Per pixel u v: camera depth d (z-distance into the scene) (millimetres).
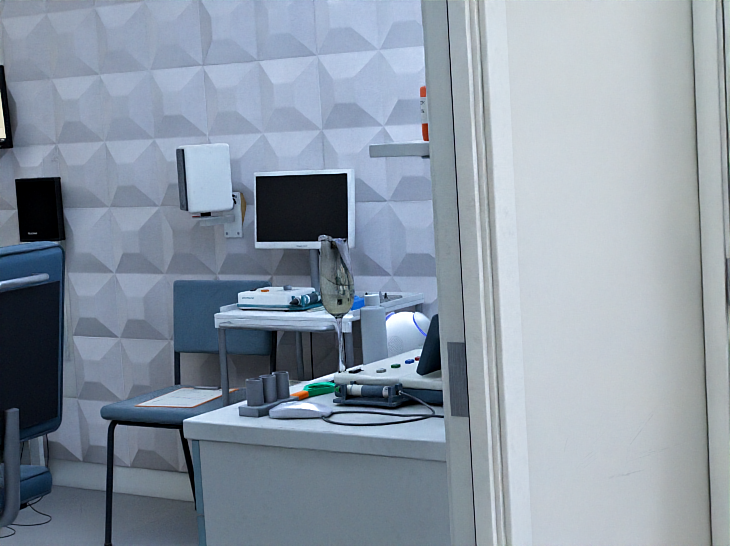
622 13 2524
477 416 2164
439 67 2144
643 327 2607
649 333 2629
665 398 2692
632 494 2572
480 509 2179
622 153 2528
